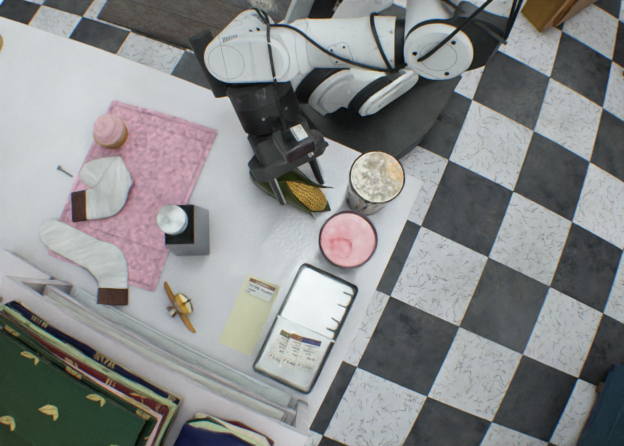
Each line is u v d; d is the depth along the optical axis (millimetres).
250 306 799
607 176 1565
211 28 1637
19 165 835
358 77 1163
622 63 1630
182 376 599
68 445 451
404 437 1453
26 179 831
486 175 1565
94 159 826
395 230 816
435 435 1452
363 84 1213
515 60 1624
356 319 796
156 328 795
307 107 1420
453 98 1602
